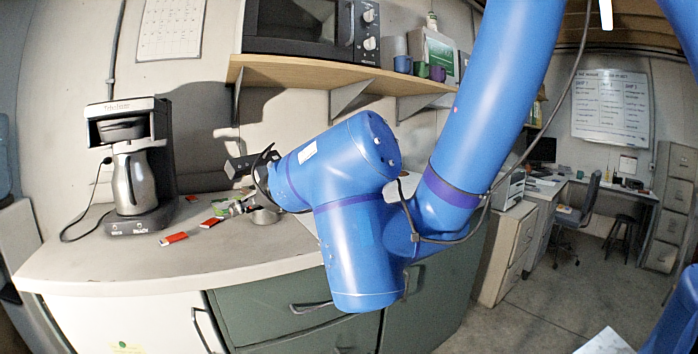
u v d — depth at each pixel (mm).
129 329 304
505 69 197
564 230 2106
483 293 1292
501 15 180
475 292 1350
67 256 260
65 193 520
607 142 1580
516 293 1315
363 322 597
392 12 1193
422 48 1182
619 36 1057
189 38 728
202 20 736
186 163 818
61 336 171
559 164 2218
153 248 401
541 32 160
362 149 263
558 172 1983
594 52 1526
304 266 449
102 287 241
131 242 404
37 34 269
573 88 1934
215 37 787
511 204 1277
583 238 1801
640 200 978
